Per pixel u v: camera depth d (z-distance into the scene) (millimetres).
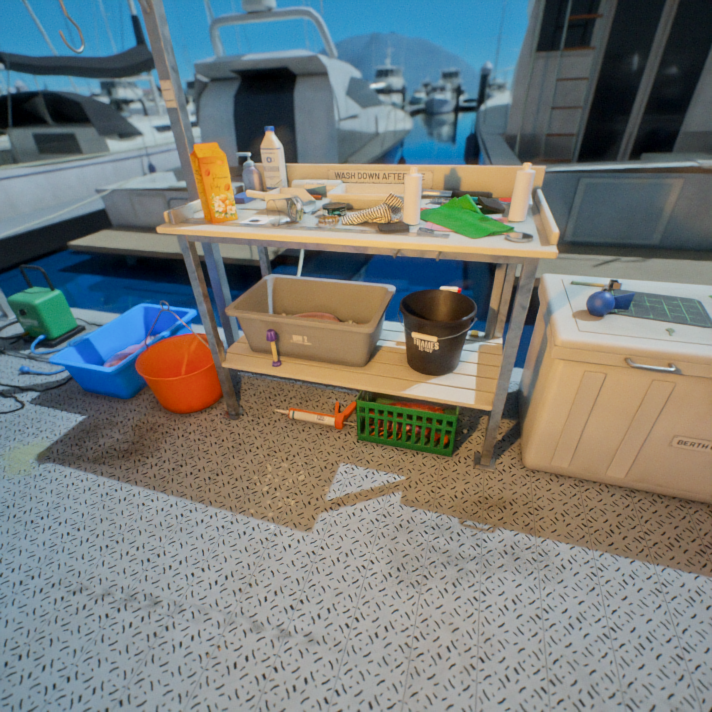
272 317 1511
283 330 1570
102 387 1925
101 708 952
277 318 1506
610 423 1298
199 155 1200
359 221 1230
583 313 1285
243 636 1070
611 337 1162
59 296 2378
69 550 1294
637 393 1213
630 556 1219
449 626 1075
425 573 1195
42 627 1104
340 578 1191
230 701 955
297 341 1588
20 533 1351
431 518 1351
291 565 1229
